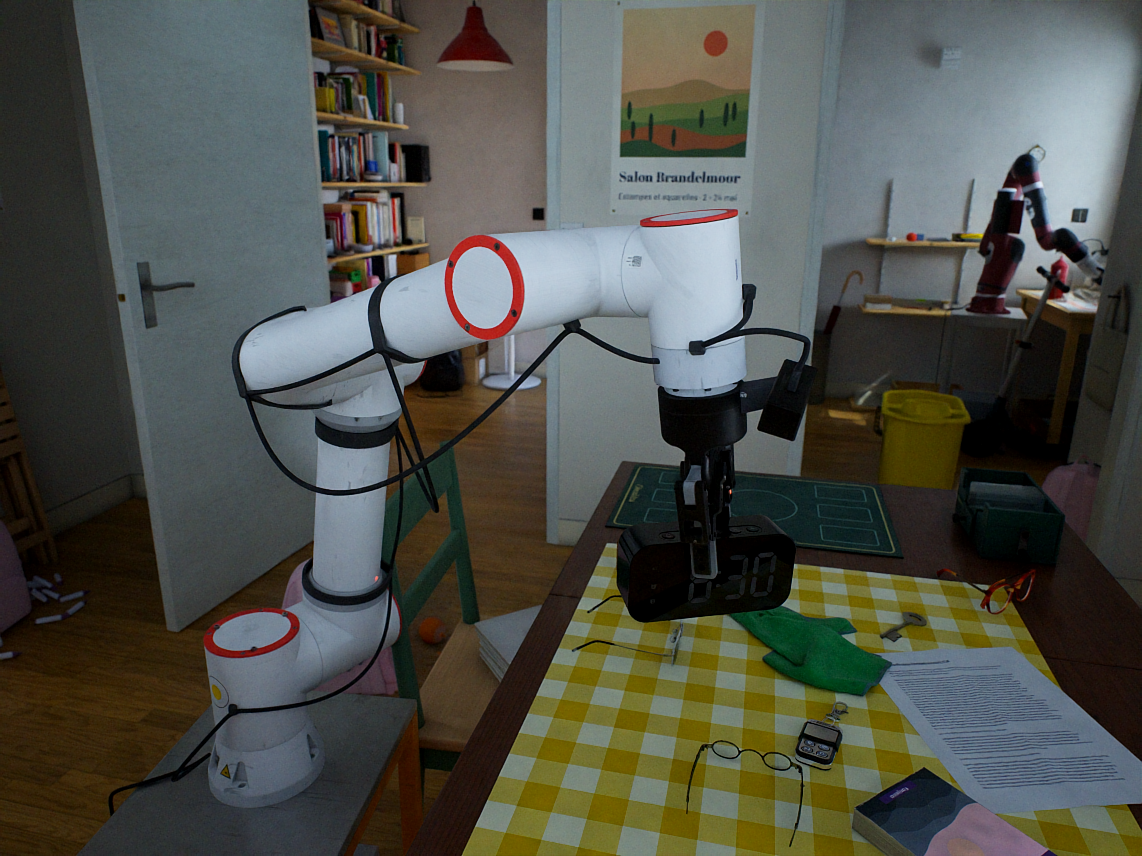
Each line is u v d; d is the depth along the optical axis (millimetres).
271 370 823
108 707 2116
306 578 1122
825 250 5041
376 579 1127
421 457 777
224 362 2537
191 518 2464
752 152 2552
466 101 5311
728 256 637
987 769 848
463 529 1614
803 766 851
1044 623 1136
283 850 970
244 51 2491
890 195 4869
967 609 1169
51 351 3058
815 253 2586
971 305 4196
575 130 2662
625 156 2646
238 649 1004
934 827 740
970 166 4727
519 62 5164
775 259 2626
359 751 1140
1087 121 4530
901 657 1048
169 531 2384
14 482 2781
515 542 3105
